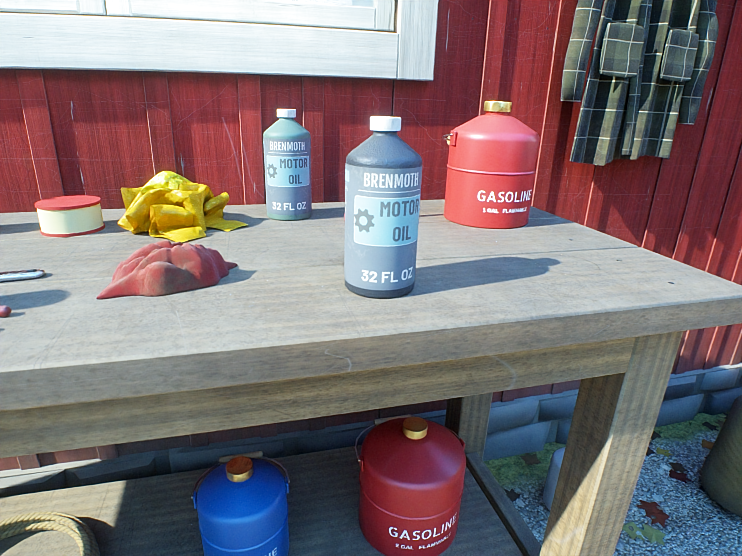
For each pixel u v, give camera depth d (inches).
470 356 20.33
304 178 34.85
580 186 52.16
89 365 16.14
